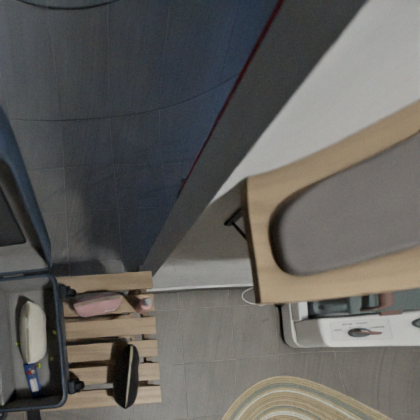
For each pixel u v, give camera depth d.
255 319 1.354
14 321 0.818
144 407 1.336
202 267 0.954
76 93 1.398
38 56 1.400
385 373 1.346
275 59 0.369
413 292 1.078
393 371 1.346
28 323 0.724
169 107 1.398
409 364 1.348
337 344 1.115
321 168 0.407
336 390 1.341
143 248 1.366
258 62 0.395
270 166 0.405
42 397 0.804
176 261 0.867
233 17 1.403
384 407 1.339
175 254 0.796
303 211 0.383
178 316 1.354
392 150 0.385
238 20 1.402
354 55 0.329
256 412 1.332
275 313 1.356
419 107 0.408
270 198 0.407
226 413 1.333
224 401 1.338
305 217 0.383
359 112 0.388
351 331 1.108
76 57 1.401
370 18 0.312
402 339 1.116
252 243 0.406
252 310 1.356
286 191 0.407
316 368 1.345
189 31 1.403
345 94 0.358
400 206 0.382
